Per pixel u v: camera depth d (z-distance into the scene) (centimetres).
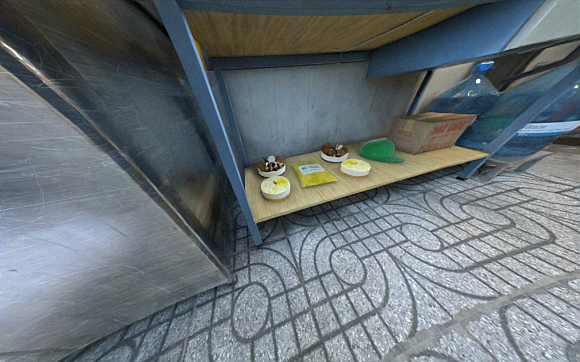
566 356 37.3
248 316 42.5
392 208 73.7
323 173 69.3
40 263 20.9
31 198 16.5
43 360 32.9
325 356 35.8
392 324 39.6
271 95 74.1
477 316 41.0
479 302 43.2
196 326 42.0
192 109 45.4
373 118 103.9
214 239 38.9
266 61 61.6
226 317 42.8
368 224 66.4
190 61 23.0
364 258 53.8
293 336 38.6
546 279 48.0
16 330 26.2
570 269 50.4
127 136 18.9
